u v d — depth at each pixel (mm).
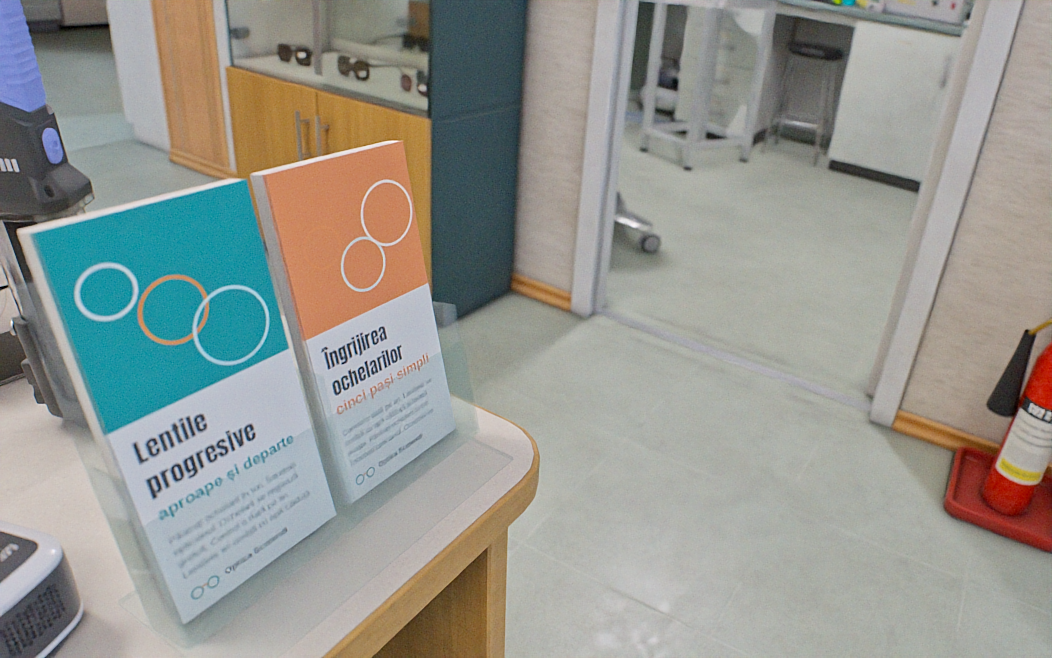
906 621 1328
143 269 321
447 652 640
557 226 2189
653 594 1320
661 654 1205
